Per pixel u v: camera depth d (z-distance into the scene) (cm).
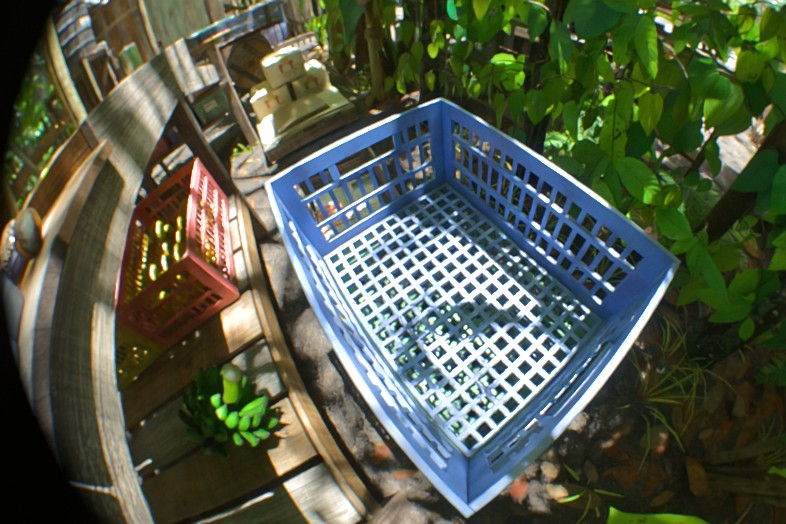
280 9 166.8
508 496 54.6
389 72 161.7
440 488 14.8
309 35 264.9
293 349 75.7
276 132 126.7
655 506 43.4
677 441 58.7
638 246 31.1
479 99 173.2
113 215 15.2
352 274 47.6
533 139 104.3
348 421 64.7
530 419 28.5
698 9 29.1
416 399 37.5
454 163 55.4
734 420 60.5
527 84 168.2
